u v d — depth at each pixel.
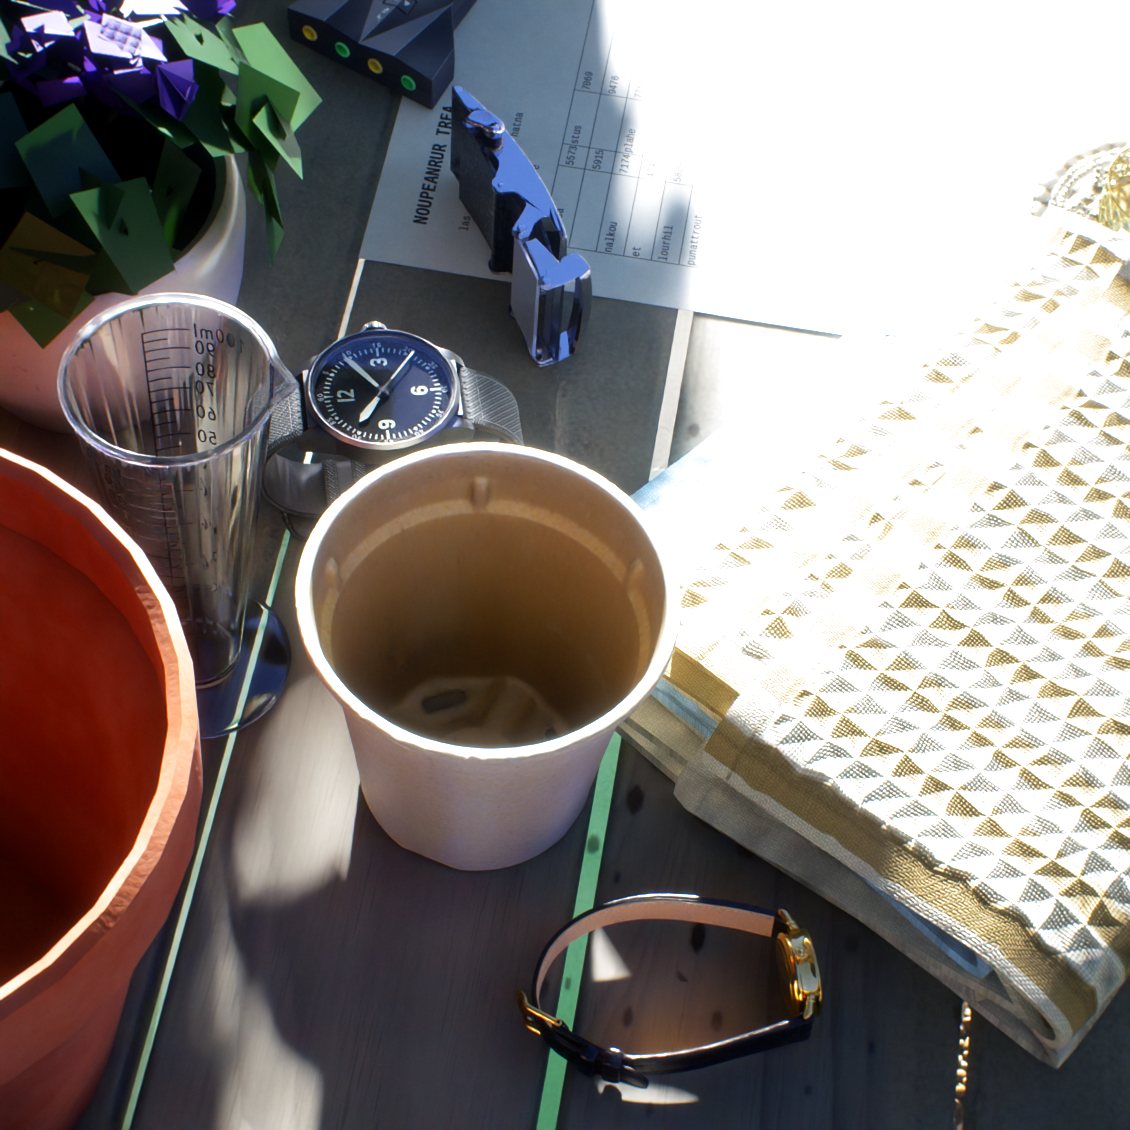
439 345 0.797
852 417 0.748
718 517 0.726
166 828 0.535
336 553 0.657
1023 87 0.877
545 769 0.639
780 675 0.684
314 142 0.844
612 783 1.239
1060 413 0.741
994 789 0.667
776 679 0.683
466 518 0.679
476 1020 0.668
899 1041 0.672
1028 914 0.647
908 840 0.659
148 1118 0.647
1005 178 0.852
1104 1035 0.676
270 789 0.703
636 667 0.655
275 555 0.748
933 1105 0.662
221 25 0.741
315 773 0.707
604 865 0.697
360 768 0.681
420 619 0.702
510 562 0.691
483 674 0.725
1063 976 0.645
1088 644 0.695
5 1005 0.509
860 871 0.661
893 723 0.677
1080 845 0.659
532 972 0.677
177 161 0.707
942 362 0.759
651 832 0.703
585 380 0.793
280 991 0.669
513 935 0.683
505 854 0.684
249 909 0.682
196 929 0.678
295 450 0.774
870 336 0.788
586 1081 0.660
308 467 0.745
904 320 0.792
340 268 0.814
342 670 0.671
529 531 0.681
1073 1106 0.664
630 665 0.665
